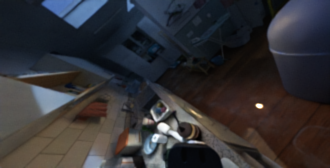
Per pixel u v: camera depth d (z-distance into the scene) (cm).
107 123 80.9
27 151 40.3
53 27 147.3
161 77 405.6
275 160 69.5
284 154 68.7
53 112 40.7
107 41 340.0
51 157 42.3
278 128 79.3
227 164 26.7
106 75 145.2
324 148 60.3
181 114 56.0
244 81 130.0
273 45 54.6
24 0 98.4
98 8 189.2
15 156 37.2
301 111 77.2
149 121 60.6
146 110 124.5
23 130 29.6
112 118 90.8
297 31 40.2
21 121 29.0
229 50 204.2
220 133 54.8
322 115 69.2
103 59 353.1
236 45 197.8
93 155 52.1
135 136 64.2
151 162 47.0
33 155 40.0
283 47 49.7
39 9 115.6
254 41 171.0
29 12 110.5
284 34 44.6
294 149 67.3
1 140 23.8
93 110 76.0
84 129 64.3
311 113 73.2
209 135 37.3
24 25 116.6
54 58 104.1
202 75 208.1
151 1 138.3
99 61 350.2
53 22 141.2
